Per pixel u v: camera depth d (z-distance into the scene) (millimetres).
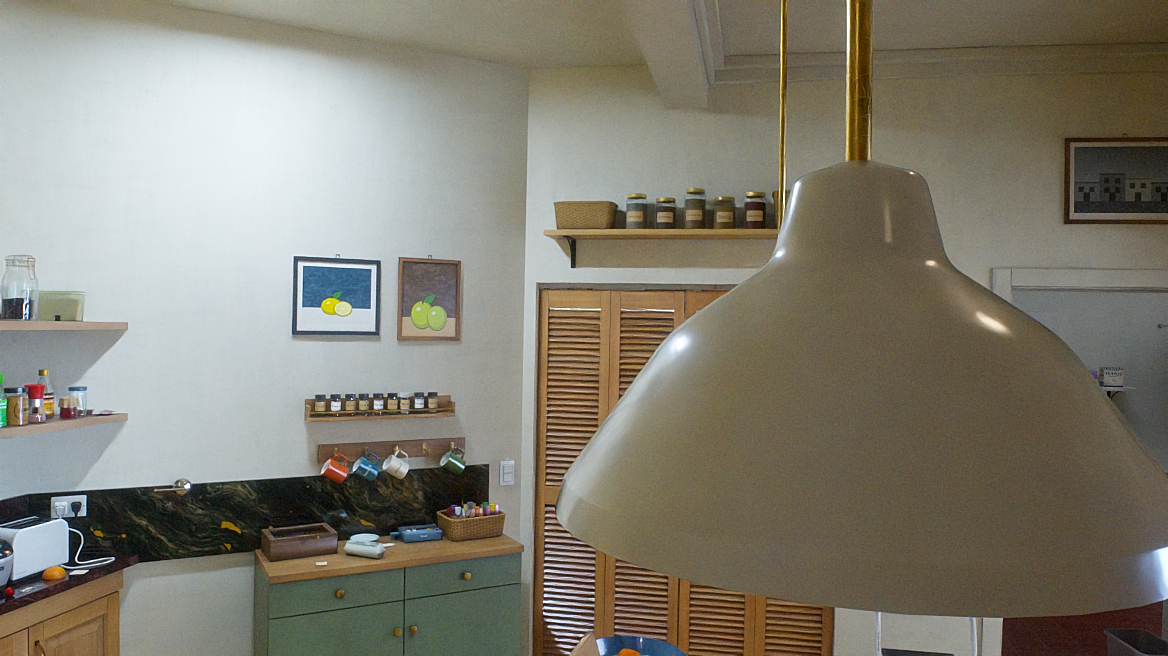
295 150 3452
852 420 279
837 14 3191
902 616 3629
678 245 3841
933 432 272
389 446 3654
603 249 3914
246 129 3353
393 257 3669
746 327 326
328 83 3516
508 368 3957
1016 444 271
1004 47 3477
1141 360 5791
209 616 3300
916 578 246
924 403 279
